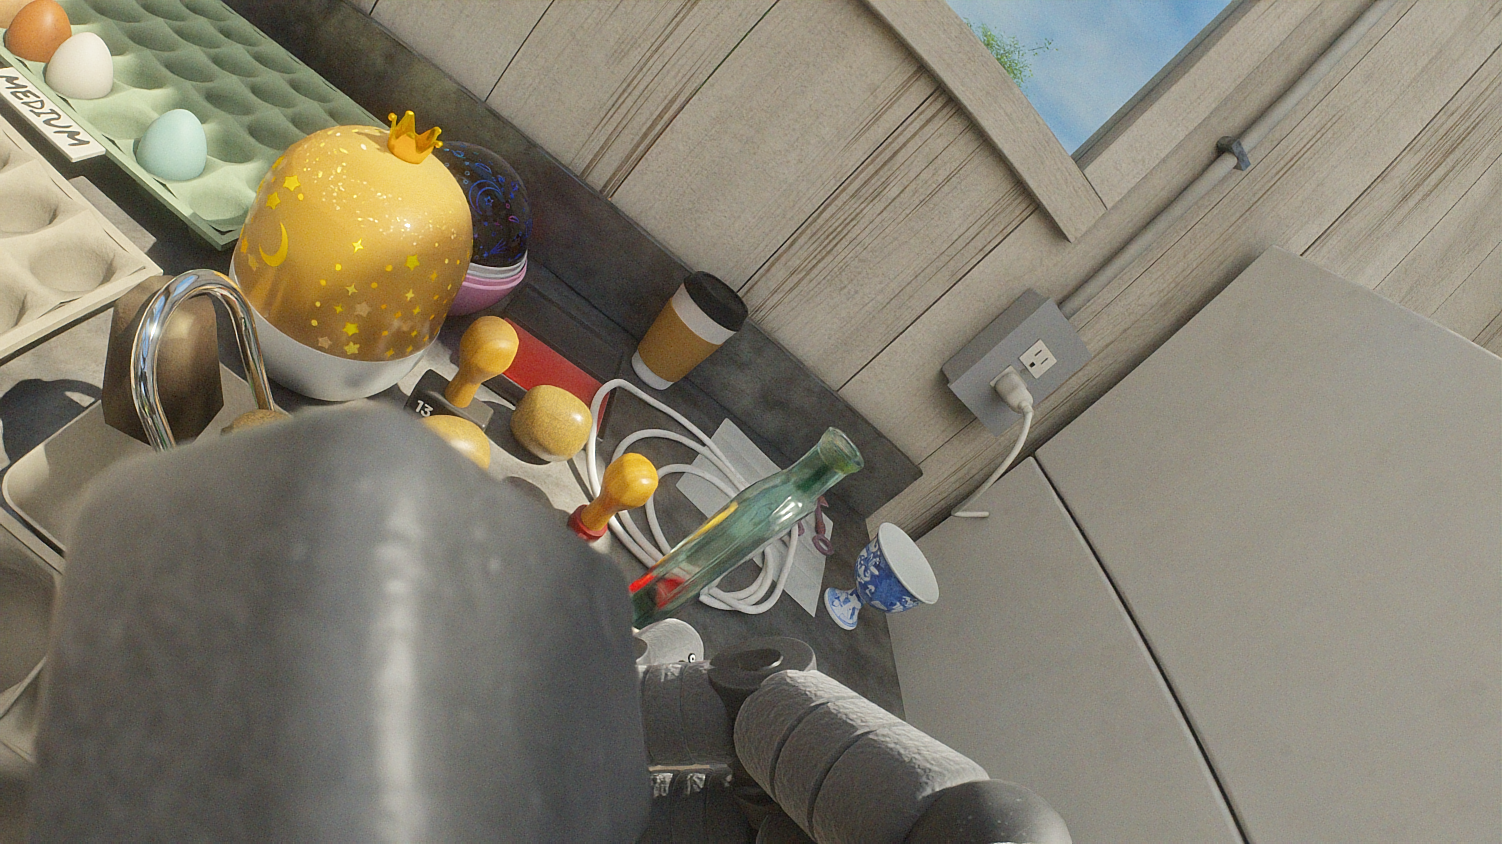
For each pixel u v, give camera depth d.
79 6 0.218
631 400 0.483
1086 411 0.575
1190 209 0.472
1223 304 0.482
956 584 0.588
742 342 0.561
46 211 0.165
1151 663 0.367
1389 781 0.186
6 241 0.135
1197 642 0.344
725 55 0.436
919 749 0.075
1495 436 0.212
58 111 0.179
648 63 0.440
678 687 0.112
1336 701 0.238
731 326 0.479
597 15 0.418
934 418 0.617
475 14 0.415
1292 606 0.296
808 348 0.581
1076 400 0.598
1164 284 0.518
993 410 0.558
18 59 0.169
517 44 0.431
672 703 0.109
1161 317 0.538
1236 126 0.421
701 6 0.414
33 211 0.162
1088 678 0.403
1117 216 0.485
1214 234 0.483
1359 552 0.271
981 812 0.060
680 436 0.488
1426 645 0.205
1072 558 0.487
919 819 0.064
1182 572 0.387
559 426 0.333
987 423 0.567
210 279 0.126
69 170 0.196
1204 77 0.390
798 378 0.579
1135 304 0.533
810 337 0.574
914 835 0.062
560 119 0.467
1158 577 0.403
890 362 0.584
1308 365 0.370
